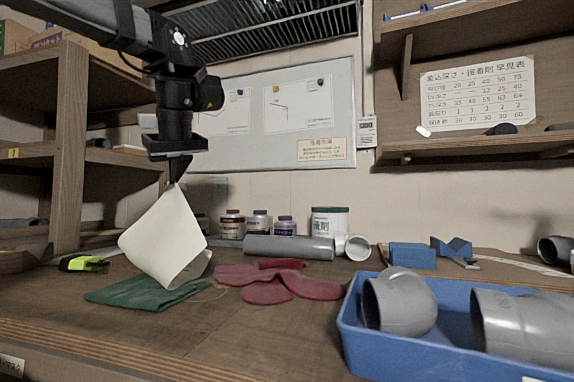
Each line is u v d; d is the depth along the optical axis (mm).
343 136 923
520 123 749
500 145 645
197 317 337
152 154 408
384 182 877
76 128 793
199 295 413
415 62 853
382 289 265
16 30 1061
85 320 333
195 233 412
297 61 1014
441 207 815
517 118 752
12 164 1256
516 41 767
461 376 199
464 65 806
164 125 418
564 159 726
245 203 1050
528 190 746
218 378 239
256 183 1039
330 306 372
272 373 231
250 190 1047
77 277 513
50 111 1397
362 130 881
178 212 462
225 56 1095
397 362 215
